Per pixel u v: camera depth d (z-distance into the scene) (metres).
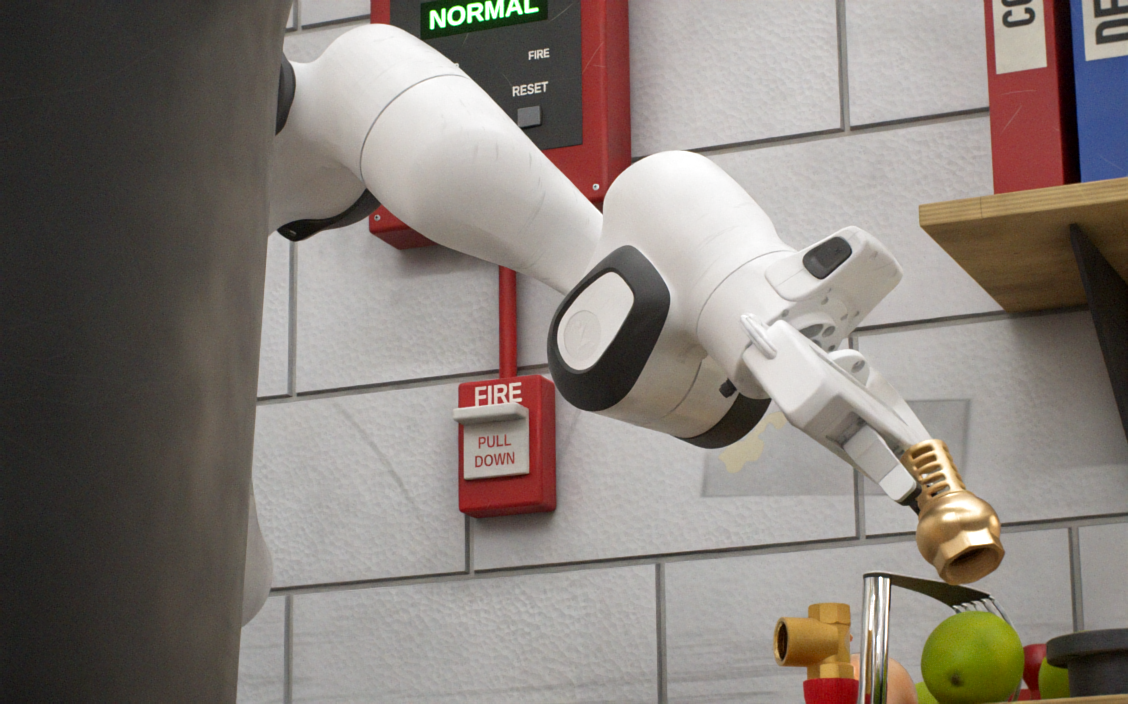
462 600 2.775
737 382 1.823
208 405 0.563
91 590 0.519
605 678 2.698
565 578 2.738
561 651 2.722
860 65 2.739
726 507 2.690
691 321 1.842
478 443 2.752
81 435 0.520
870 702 1.921
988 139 2.671
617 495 2.736
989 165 2.665
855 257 1.790
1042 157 2.348
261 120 0.599
